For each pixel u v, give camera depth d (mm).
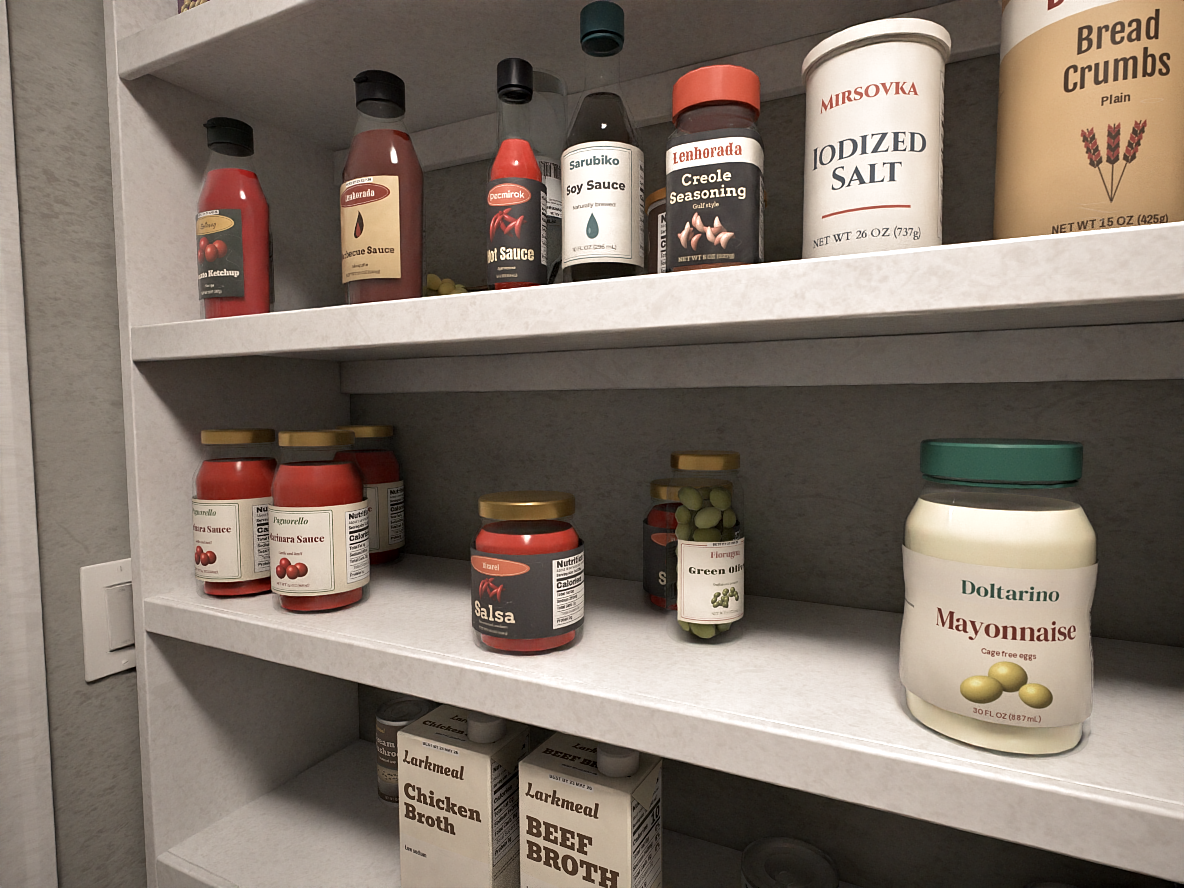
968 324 523
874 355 600
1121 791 333
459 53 637
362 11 569
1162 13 341
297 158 831
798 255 643
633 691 452
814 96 419
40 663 617
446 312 487
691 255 441
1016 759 363
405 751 564
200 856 698
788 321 381
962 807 354
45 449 631
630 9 568
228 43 618
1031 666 355
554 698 465
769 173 651
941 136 404
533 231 521
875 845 643
